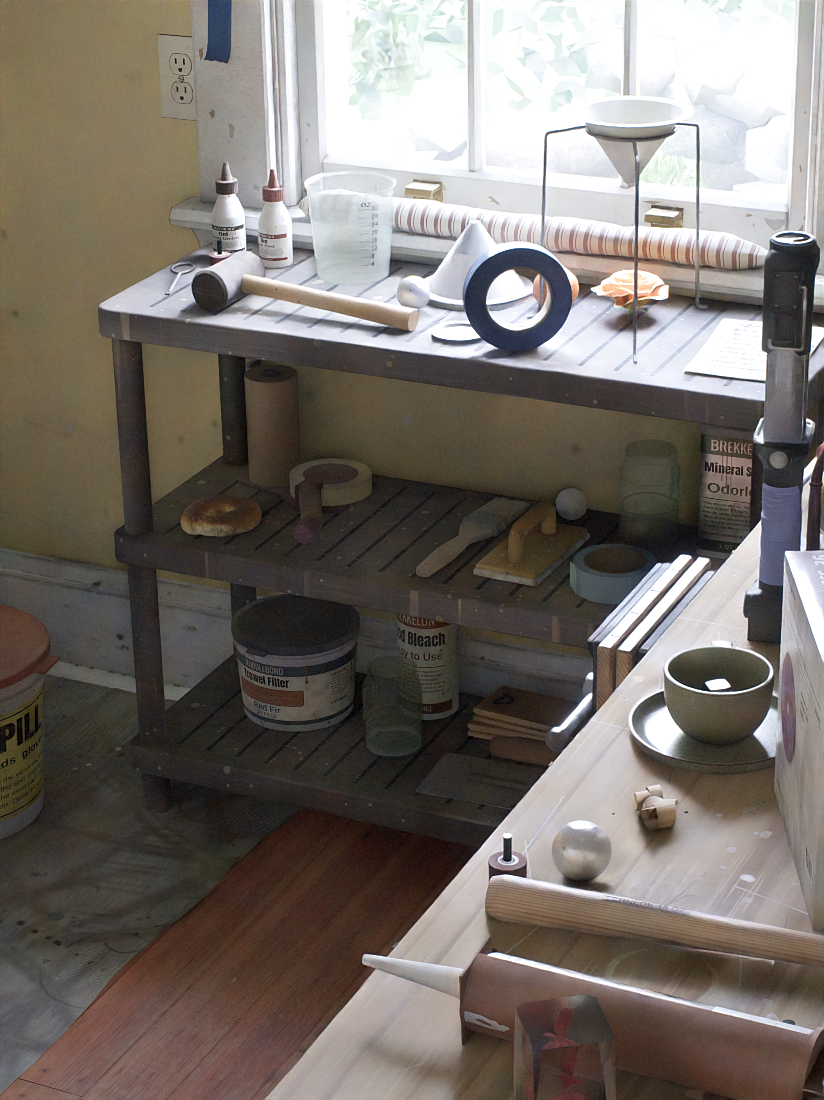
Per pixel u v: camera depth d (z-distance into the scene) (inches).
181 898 129.52
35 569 151.58
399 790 130.80
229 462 139.55
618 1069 62.50
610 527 130.54
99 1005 120.95
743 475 124.44
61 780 141.20
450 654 136.67
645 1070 61.31
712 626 85.55
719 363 116.19
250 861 132.93
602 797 74.97
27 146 141.30
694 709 76.32
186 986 122.29
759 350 117.75
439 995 65.62
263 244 130.75
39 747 135.99
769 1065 59.74
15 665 132.28
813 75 120.44
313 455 140.82
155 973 123.38
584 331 121.12
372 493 135.35
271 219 130.13
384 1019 64.67
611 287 122.69
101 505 148.68
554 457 134.18
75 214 141.64
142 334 125.26
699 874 70.87
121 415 128.30
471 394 134.93
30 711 133.87
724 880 70.55
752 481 114.55
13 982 122.77
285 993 121.58
